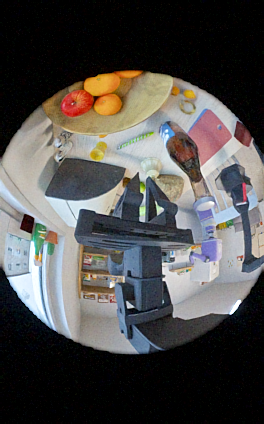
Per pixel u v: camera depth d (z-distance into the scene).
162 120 0.192
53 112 0.094
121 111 0.157
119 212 0.104
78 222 0.076
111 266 0.146
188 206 2.150
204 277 1.664
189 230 0.130
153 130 0.228
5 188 0.089
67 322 0.346
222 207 2.038
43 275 0.408
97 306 1.230
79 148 0.280
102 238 0.074
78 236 0.073
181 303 1.659
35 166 0.195
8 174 0.087
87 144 0.270
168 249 0.132
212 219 1.567
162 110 0.162
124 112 0.157
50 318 0.241
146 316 0.059
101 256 1.408
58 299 0.428
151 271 0.087
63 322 0.317
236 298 0.705
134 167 0.377
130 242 0.084
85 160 0.330
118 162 0.355
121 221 0.092
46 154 0.232
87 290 1.110
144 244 0.092
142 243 0.088
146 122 0.205
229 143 0.179
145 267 0.087
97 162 0.344
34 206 0.246
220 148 0.211
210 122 0.144
